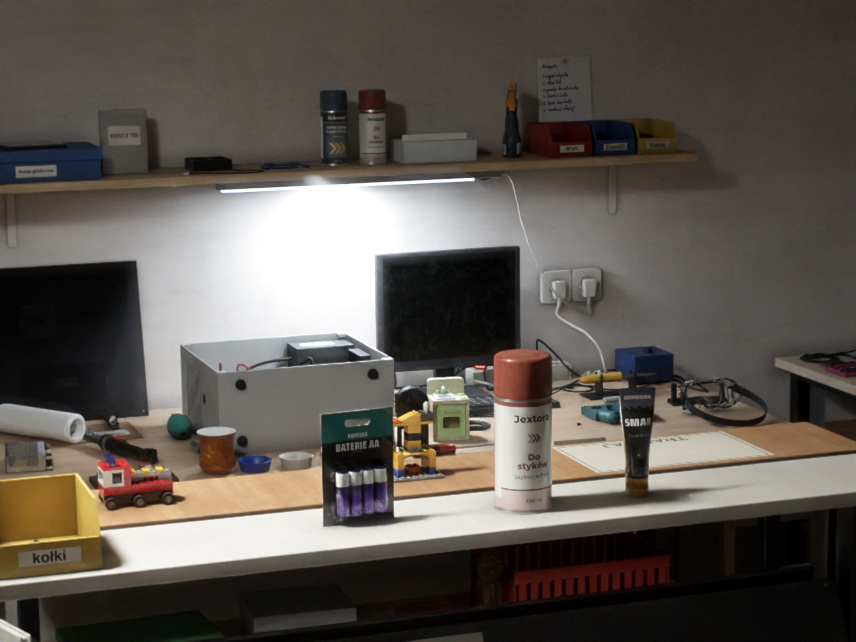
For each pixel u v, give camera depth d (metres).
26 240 4.731
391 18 4.943
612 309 5.263
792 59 5.324
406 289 4.875
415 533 2.174
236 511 2.271
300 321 4.985
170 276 4.859
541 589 5.072
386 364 4.489
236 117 4.853
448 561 5.219
